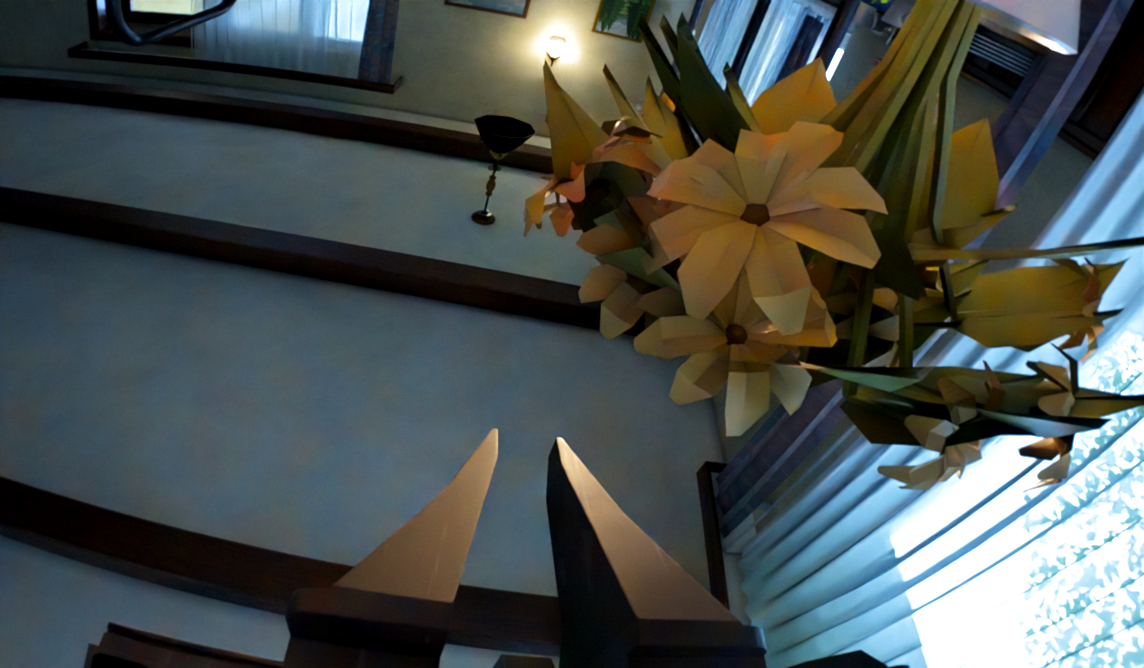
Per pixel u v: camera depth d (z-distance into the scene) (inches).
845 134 3.49
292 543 67.78
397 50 159.95
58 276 92.40
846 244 2.07
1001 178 38.48
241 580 57.62
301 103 166.11
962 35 3.05
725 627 4.25
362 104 172.08
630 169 4.55
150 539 58.19
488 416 90.38
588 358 104.94
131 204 112.75
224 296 98.05
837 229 2.10
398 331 100.53
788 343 2.81
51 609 52.68
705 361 2.83
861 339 3.91
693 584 4.71
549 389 97.31
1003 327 4.15
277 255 103.00
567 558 5.86
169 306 93.32
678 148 5.62
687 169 2.44
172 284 97.46
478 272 108.68
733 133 3.19
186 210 114.81
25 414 70.62
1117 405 2.72
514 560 72.63
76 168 119.26
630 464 88.51
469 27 154.68
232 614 59.00
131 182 118.92
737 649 4.17
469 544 4.76
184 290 97.00
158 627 55.32
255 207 120.25
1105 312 3.66
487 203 130.45
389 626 3.86
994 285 4.60
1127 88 32.17
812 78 4.78
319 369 90.39
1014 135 36.83
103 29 153.44
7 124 129.66
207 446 75.24
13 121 131.37
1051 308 4.13
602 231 3.39
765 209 2.37
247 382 85.24
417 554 4.50
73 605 53.95
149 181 120.49
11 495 56.54
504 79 165.21
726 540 69.23
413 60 162.00
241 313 95.86
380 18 146.32
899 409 3.65
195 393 81.38
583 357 104.88
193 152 133.47
